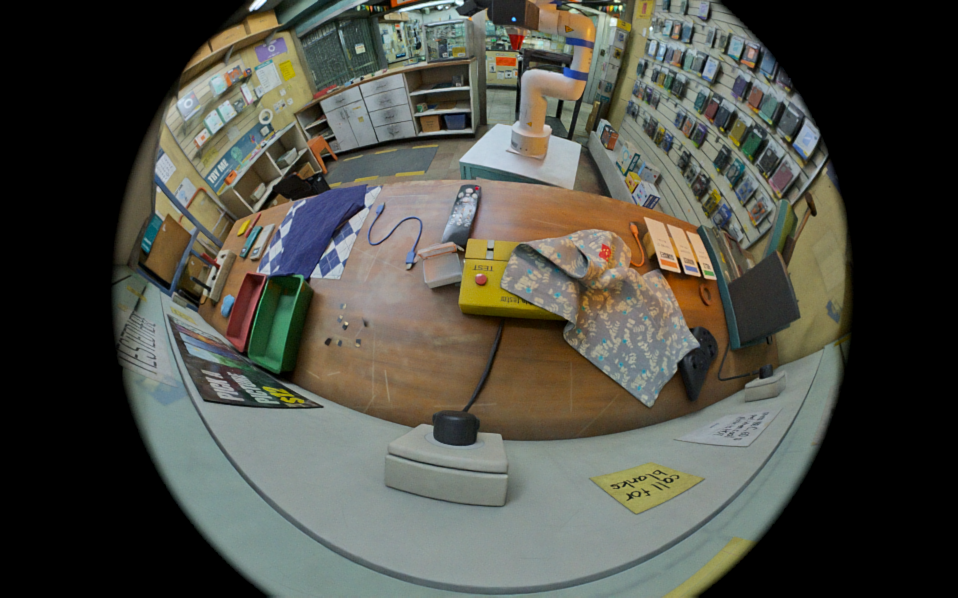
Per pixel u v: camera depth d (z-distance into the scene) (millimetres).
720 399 235
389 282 376
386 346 326
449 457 108
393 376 306
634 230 412
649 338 302
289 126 1089
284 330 330
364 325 337
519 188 474
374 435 195
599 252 359
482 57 1327
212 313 347
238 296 321
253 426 80
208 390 64
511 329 336
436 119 1786
